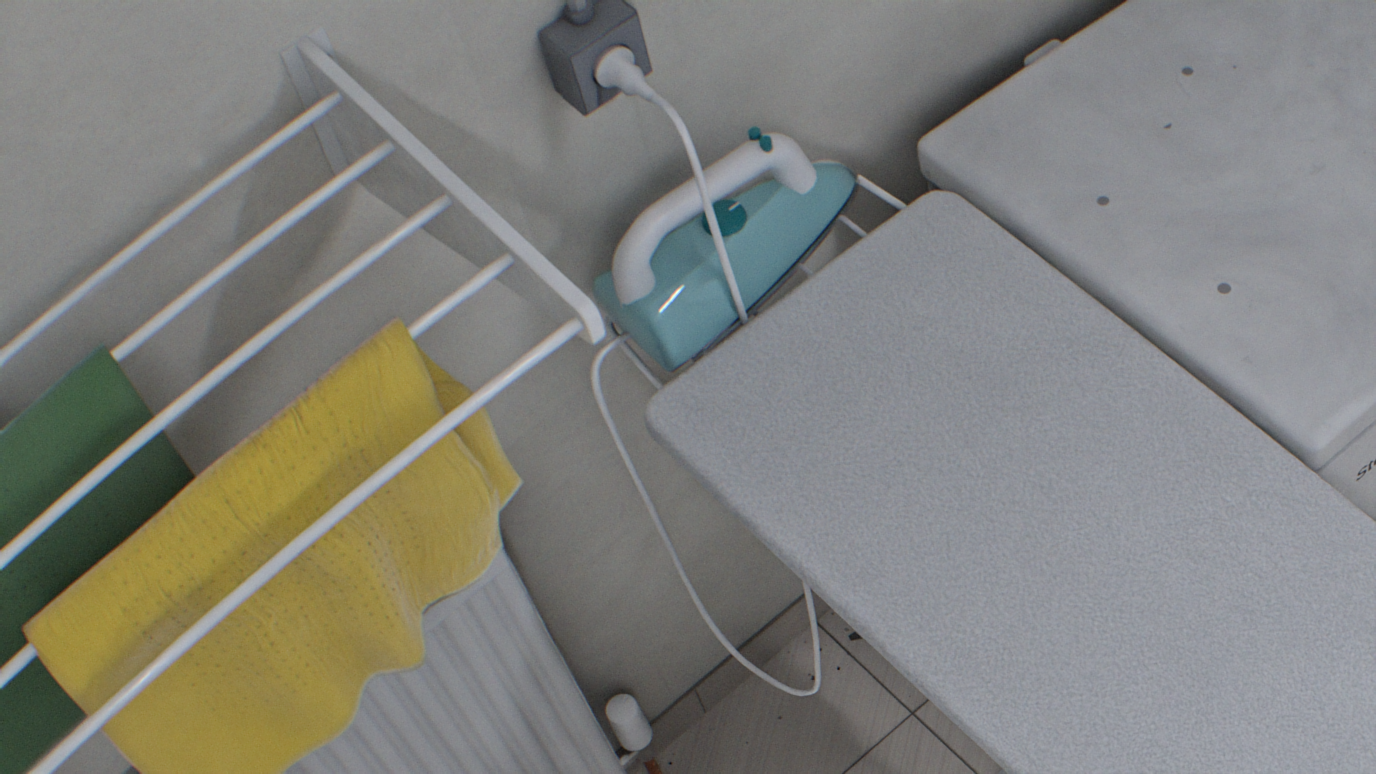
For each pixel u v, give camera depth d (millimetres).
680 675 2360
